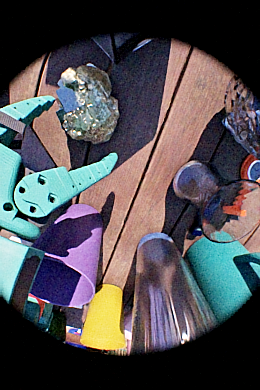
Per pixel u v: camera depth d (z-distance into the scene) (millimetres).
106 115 121
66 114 109
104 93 114
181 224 208
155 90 139
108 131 138
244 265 148
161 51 123
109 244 224
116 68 131
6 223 51
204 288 160
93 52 123
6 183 54
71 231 134
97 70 110
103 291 251
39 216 61
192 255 209
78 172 93
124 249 229
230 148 162
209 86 136
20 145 89
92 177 101
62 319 301
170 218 204
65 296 138
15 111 76
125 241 222
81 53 123
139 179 180
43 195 63
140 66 130
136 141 161
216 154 167
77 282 151
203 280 168
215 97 140
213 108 145
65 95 103
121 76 134
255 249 235
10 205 58
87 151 171
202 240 211
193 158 169
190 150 165
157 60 127
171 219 205
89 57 126
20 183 59
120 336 188
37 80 133
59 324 283
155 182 181
